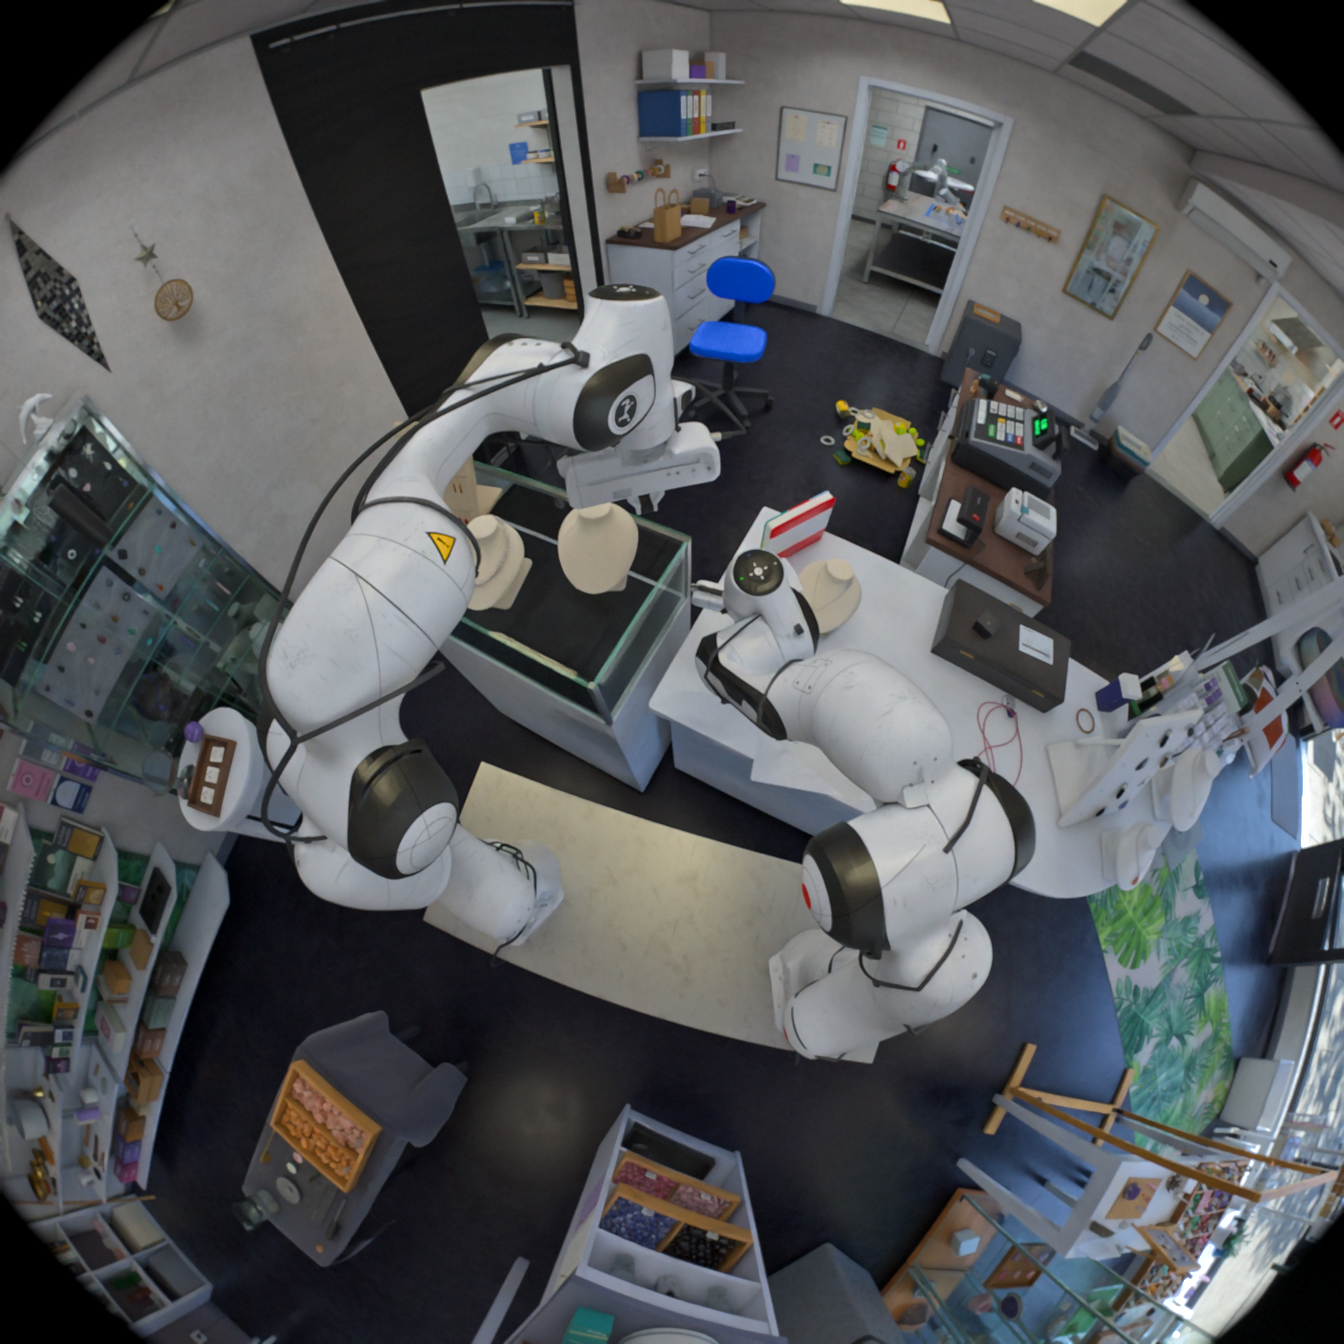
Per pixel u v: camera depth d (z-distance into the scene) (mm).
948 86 1243
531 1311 903
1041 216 1719
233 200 611
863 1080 1399
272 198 718
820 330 3213
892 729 358
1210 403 2893
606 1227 804
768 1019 808
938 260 3407
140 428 792
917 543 2022
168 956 1267
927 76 1242
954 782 363
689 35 1342
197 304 747
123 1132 734
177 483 1011
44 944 617
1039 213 1710
